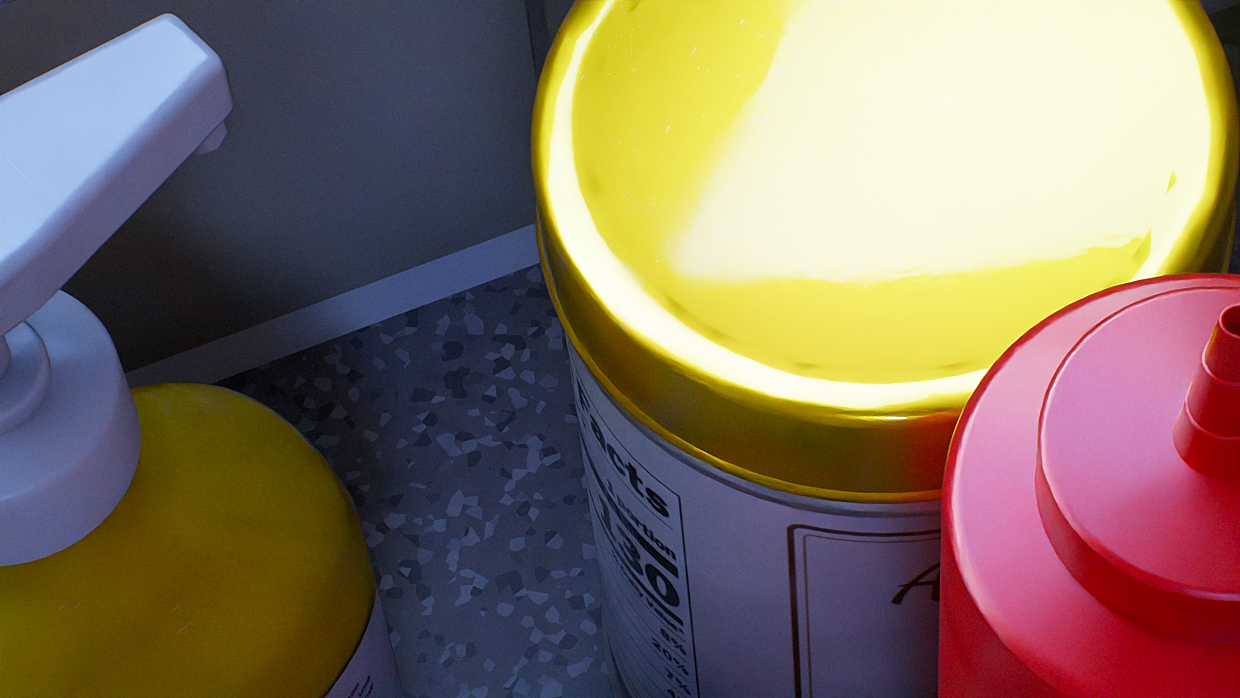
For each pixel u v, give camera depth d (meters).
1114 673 0.370
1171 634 0.370
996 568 0.377
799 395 0.424
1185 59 0.446
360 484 0.570
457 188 0.572
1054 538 0.374
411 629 0.556
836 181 0.441
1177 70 0.446
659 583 0.484
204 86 0.409
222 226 0.557
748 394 0.425
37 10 0.502
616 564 0.499
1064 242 0.434
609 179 0.443
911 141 0.443
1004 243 0.435
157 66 0.409
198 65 0.409
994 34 0.451
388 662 0.503
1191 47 0.447
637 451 0.458
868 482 0.433
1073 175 0.439
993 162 0.441
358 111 0.547
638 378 0.437
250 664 0.465
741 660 0.485
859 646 0.471
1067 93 0.445
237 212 0.555
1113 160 0.440
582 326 0.443
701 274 0.435
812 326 0.430
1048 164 0.440
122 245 0.551
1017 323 0.429
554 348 0.581
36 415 0.422
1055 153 0.441
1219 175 0.437
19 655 0.445
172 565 0.451
